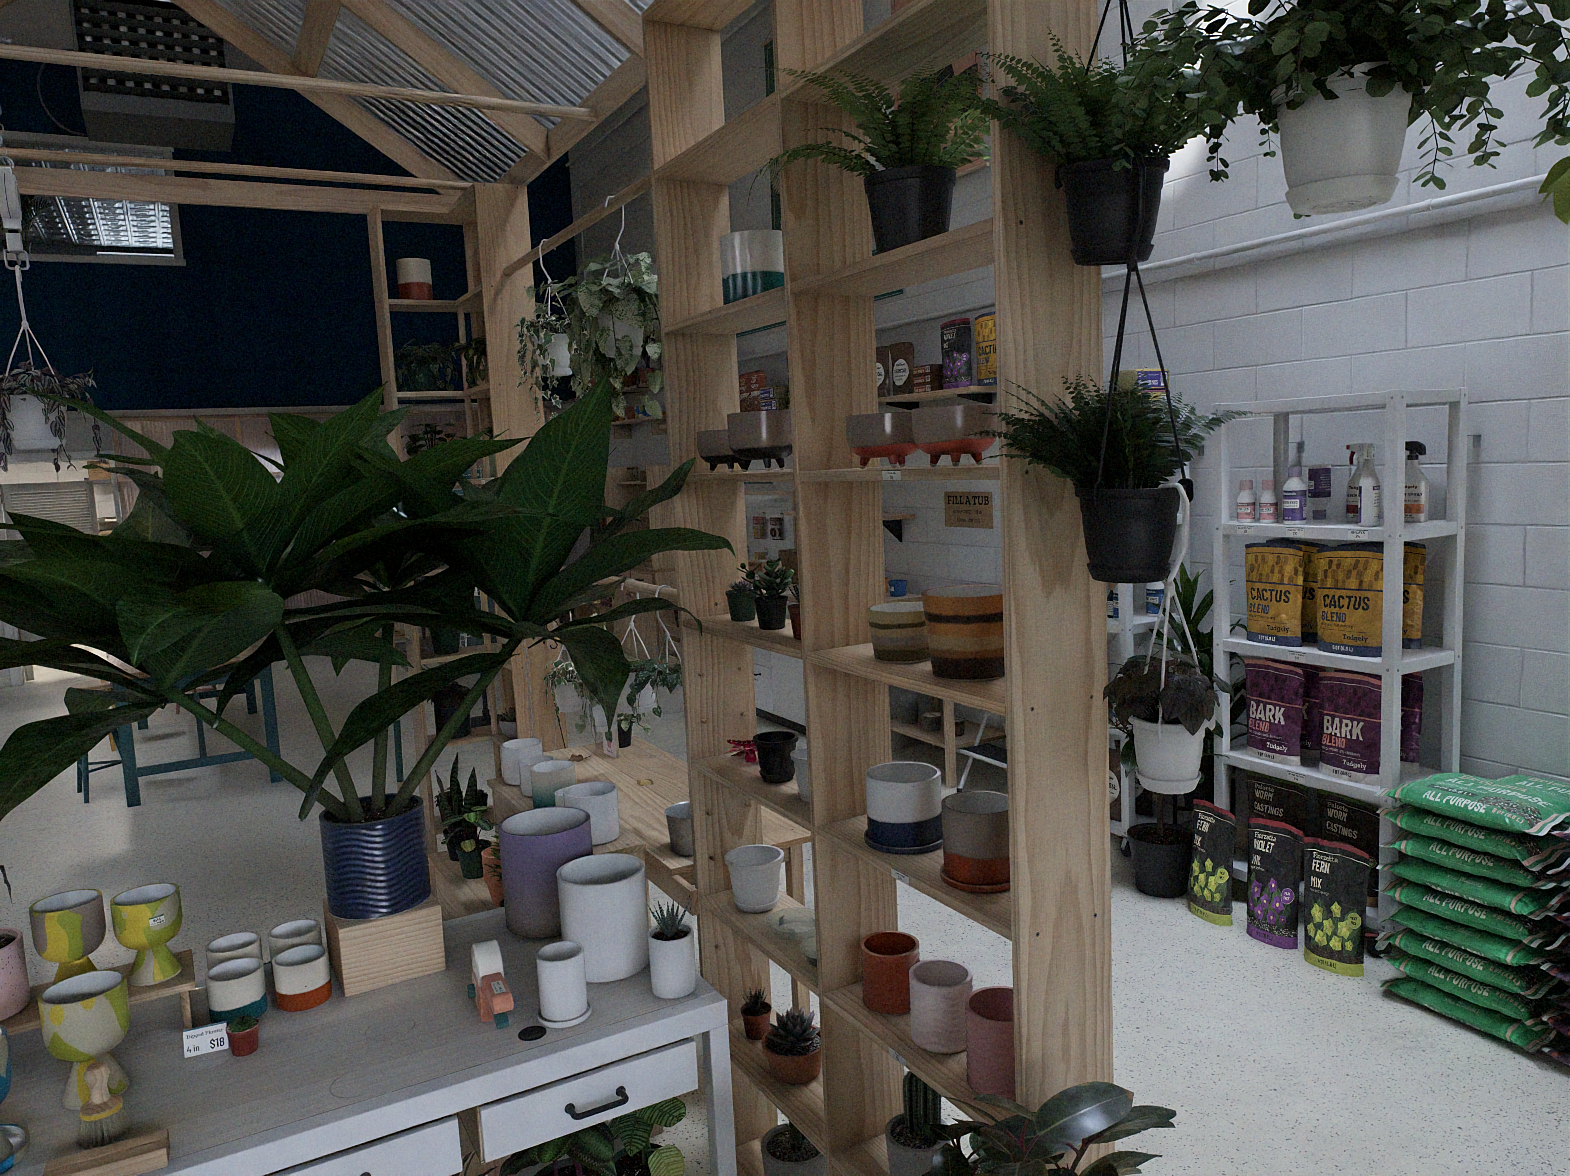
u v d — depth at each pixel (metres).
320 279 10.070
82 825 5.828
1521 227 3.493
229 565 1.968
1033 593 1.581
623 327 2.950
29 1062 1.975
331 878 2.192
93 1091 1.713
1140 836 4.304
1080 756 1.652
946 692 1.718
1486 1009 3.172
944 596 1.858
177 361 9.569
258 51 3.988
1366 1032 3.215
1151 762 1.415
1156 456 1.470
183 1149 1.693
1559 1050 3.016
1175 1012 3.380
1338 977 3.545
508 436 3.954
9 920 4.579
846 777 2.162
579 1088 1.944
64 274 9.125
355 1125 1.759
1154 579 1.427
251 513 1.846
